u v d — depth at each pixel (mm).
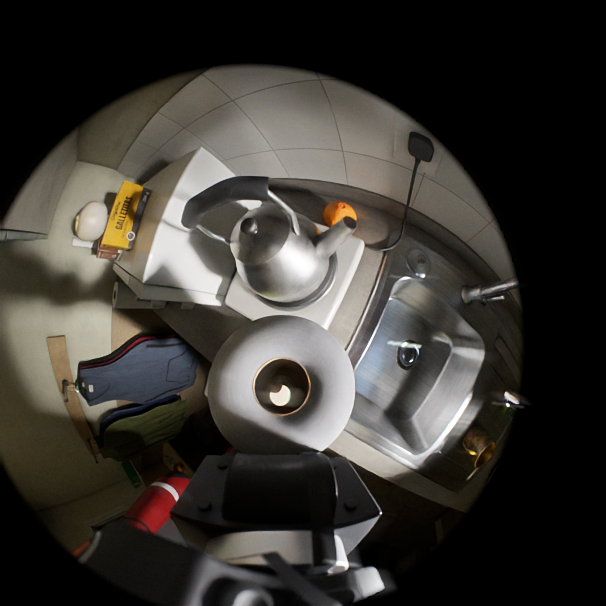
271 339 136
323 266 215
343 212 213
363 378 411
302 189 289
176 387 1070
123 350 676
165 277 279
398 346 343
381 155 78
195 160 165
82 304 437
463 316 134
